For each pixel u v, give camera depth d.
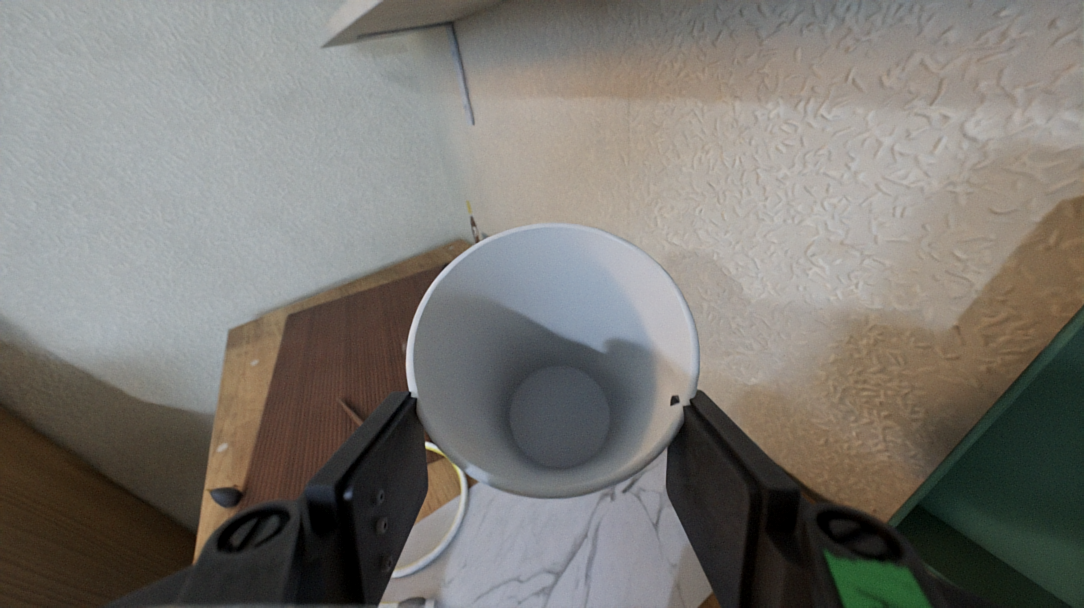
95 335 0.728
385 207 0.912
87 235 0.664
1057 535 0.186
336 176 0.828
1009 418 0.191
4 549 0.592
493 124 0.619
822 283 0.286
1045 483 0.186
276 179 0.773
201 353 0.838
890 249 0.241
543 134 0.511
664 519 0.362
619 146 0.403
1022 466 0.191
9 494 0.634
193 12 0.617
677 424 0.087
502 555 0.358
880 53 0.208
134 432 0.836
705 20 0.277
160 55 0.618
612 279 0.127
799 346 0.323
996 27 0.173
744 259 0.333
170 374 0.824
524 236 0.121
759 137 0.280
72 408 0.759
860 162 0.236
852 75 0.222
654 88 0.337
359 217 0.890
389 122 0.837
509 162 0.627
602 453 0.155
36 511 0.661
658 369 0.119
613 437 0.161
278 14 0.671
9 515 0.620
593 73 0.390
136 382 0.797
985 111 0.186
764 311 0.338
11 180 0.593
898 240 0.236
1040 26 0.164
